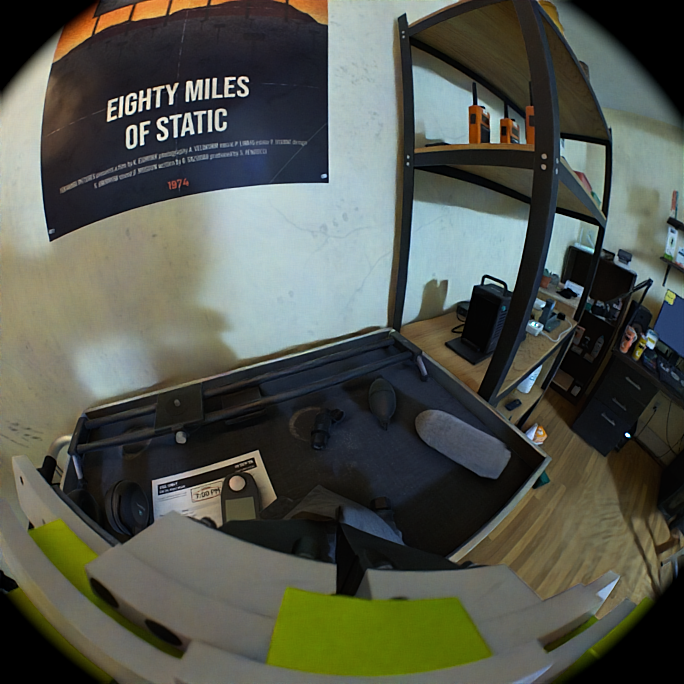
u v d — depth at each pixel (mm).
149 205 328
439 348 634
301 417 467
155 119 243
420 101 414
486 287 558
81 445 282
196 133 297
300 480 352
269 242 475
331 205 489
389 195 531
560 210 704
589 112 259
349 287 617
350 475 360
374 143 445
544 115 169
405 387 533
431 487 329
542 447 1174
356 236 553
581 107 264
